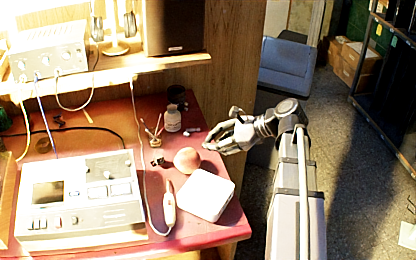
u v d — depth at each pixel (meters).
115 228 0.787
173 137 1.179
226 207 0.951
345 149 2.373
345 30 3.545
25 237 0.735
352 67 2.974
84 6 1.071
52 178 0.887
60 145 1.127
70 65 0.936
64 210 0.805
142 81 1.334
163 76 1.345
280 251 0.484
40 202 0.843
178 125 1.191
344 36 3.465
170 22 0.960
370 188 2.067
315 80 3.123
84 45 0.916
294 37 3.298
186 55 1.042
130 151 0.988
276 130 0.831
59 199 0.858
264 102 1.907
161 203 0.956
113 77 1.287
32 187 0.861
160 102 1.338
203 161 1.093
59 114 1.192
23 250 0.785
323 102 2.839
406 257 1.612
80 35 0.924
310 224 0.523
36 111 1.279
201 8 0.956
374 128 2.534
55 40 0.904
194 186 0.946
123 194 0.855
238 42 1.332
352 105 2.824
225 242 0.884
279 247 0.490
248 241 1.780
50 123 1.220
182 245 0.849
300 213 0.514
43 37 0.926
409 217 1.848
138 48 1.077
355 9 3.268
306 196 0.534
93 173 0.913
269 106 1.910
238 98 1.517
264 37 1.844
